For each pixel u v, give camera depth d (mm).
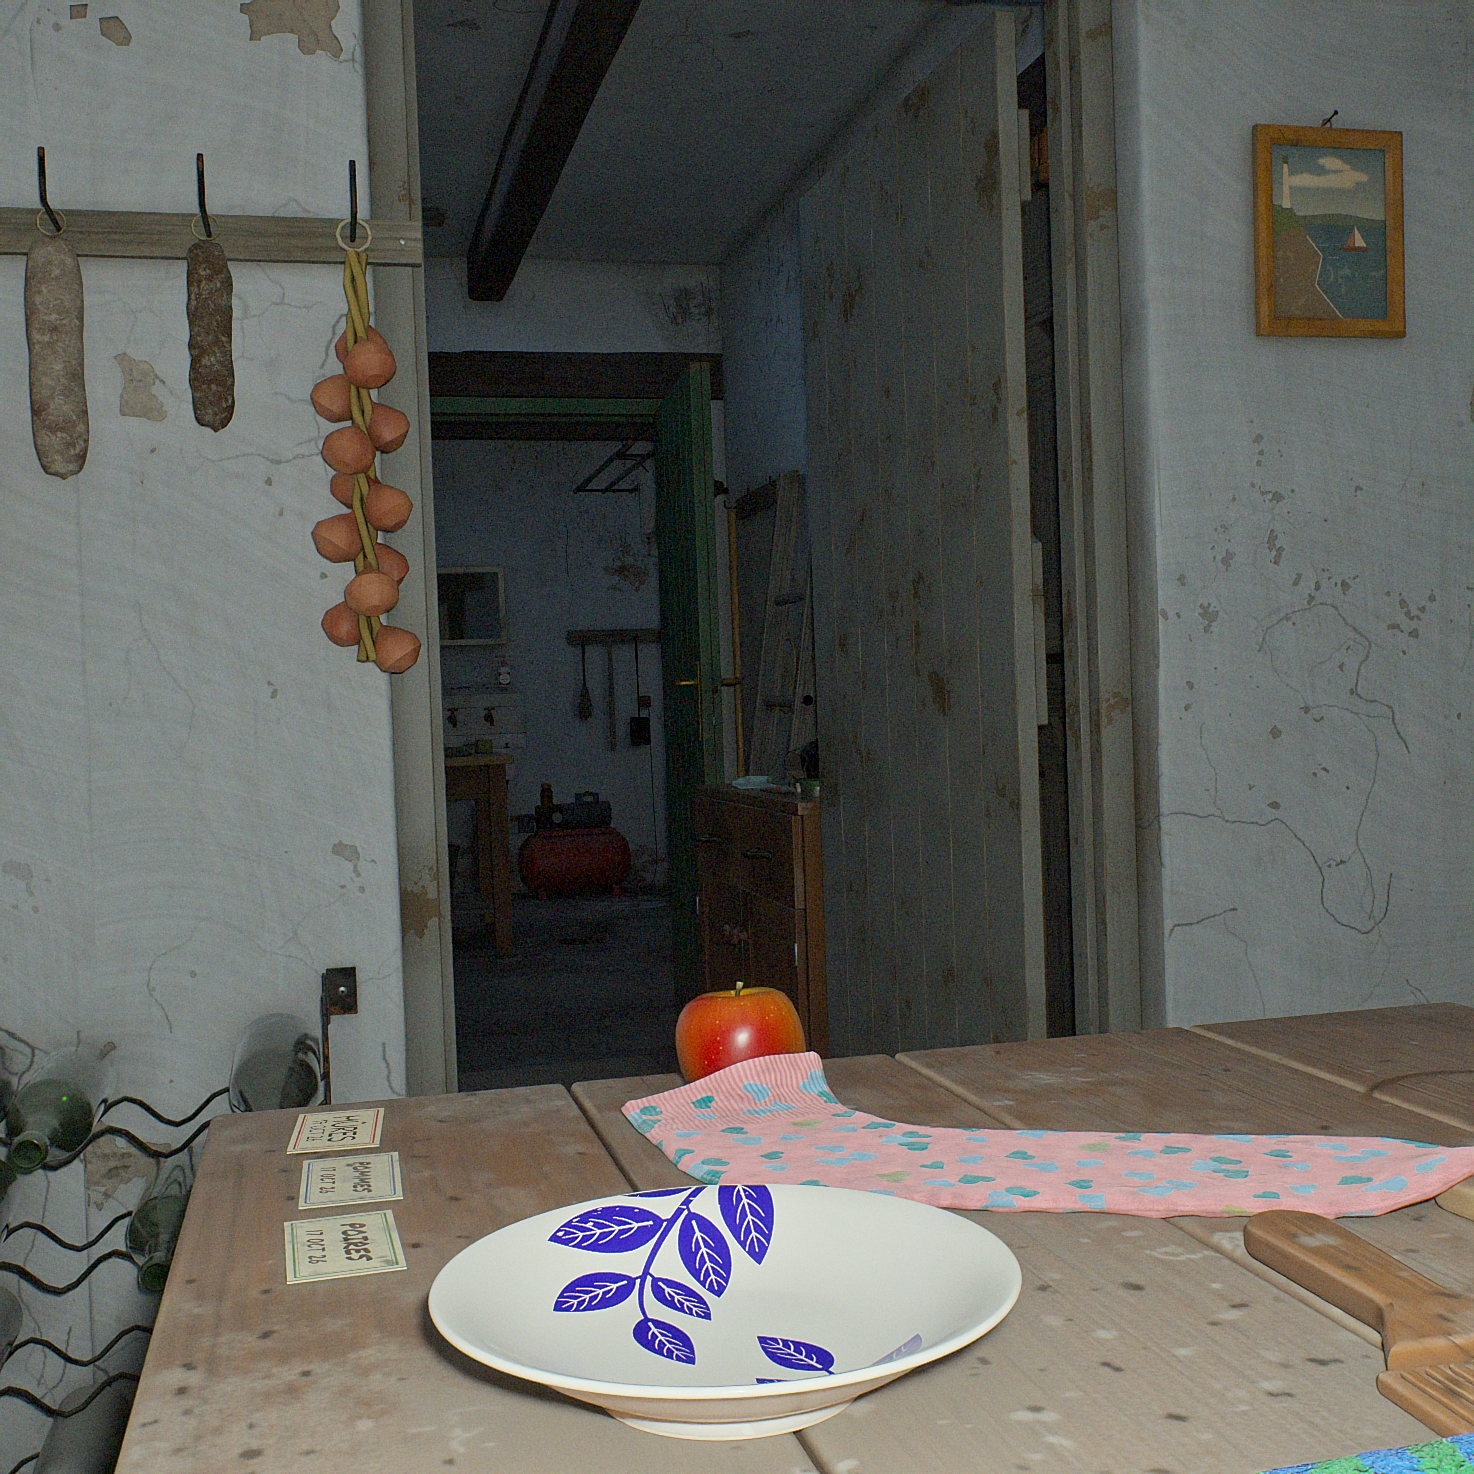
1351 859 2053
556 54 3075
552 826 9008
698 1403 360
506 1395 423
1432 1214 538
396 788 1833
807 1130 649
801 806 2981
